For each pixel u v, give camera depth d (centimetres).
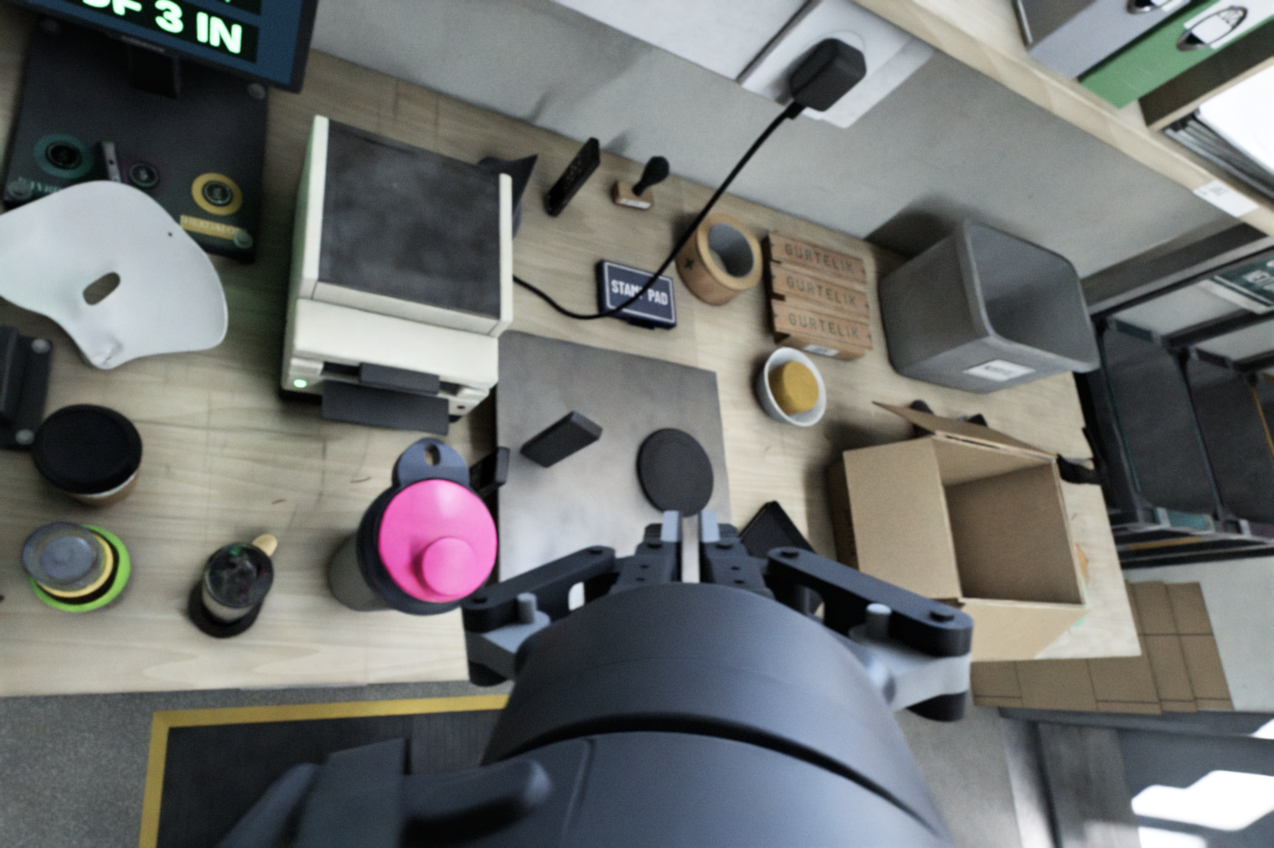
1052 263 104.3
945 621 14.7
